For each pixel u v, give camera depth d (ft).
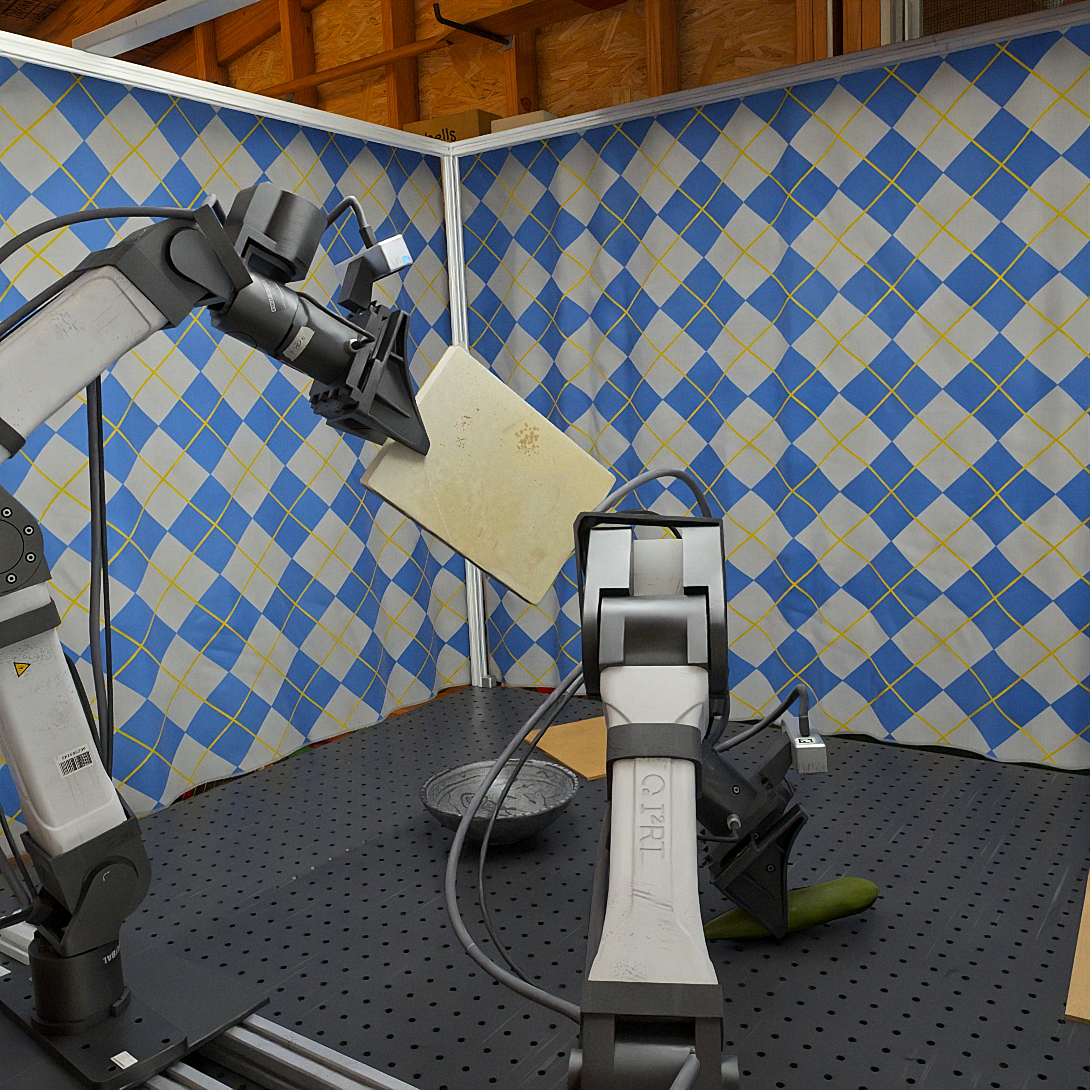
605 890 2.046
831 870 3.506
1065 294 4.080
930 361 4.378
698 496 2.921
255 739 4.732
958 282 4.276
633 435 5.256
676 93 4.730
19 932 3.136
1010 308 4.178
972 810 3.931
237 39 10.625
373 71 9.747
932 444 4.423
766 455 4.890
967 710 4.537
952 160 4.216
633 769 1.974
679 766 1.967
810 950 3.021
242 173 4.576
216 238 2.553
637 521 2.439
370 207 5.192
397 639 5.513
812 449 4.736
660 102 4.796
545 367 5.521
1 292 3.743
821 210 4.560
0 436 2.305
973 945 3.006
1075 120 3.975
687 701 2.045
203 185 4.424
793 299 4.653
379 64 8.861
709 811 3.008
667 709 2.039
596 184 5.172
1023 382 4.161
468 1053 2.622
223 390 4.544
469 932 3.213
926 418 4.418
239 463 4.634
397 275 5.348
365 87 9.835
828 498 4.695
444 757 4.788
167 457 4.333
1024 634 4.301
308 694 5.029
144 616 4.225
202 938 3.251
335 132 4.907
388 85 9.275
